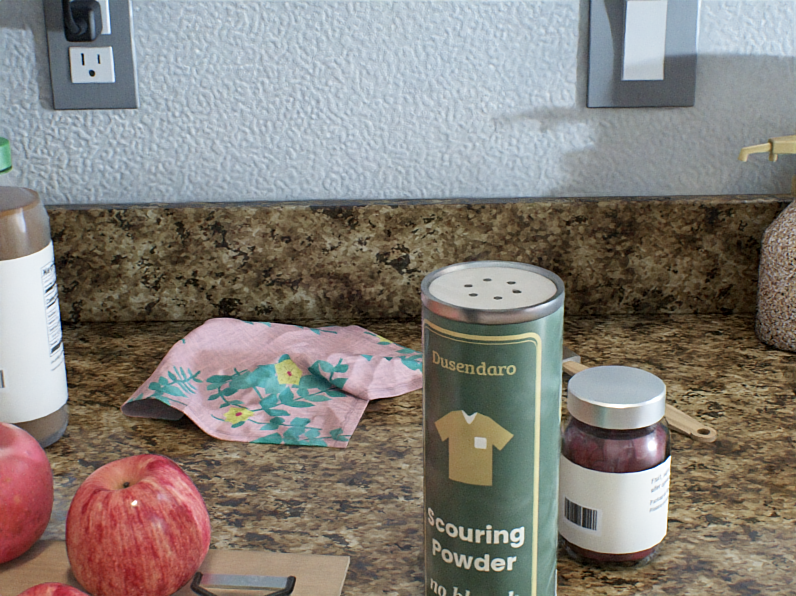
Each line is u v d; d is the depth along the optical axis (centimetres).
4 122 123.7
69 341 124.3
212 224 124.6
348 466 103.2
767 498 98.3
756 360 118.7
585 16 120.7
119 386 115.9
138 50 121.6
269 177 125.4
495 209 124.3
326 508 97.9
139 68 122.1
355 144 124.4
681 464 102.8
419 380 115.6
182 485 86.7
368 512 97.3
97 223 124.6
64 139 124.2
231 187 125.7
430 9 120.5
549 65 122.1
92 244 125.2
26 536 89.8
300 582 88.9
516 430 75.3
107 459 104.7
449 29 121.0
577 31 121.1
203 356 117.5
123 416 111.0
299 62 122.0
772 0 120.3
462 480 76.6
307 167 125.1
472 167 125.2
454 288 76.3
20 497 88.6
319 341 122.7
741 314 127.6
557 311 74.8
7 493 88.0
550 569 80.0
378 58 121.9
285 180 125.5
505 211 124.3
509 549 77.7
